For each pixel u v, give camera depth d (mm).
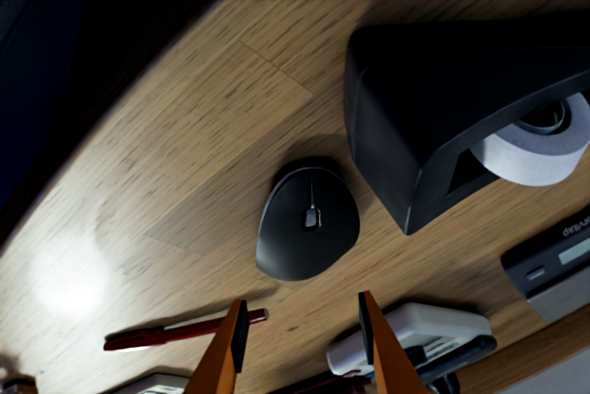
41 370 396
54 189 219
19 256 253
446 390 606
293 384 576
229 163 236
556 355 657
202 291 333
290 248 271
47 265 267
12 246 244
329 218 260
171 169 229
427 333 421
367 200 289
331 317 425
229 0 166
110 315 334
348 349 450
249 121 217
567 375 652
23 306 298
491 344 480
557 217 376
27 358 369
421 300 444
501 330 617
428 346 453
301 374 550
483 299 490
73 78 352
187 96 196
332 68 203
